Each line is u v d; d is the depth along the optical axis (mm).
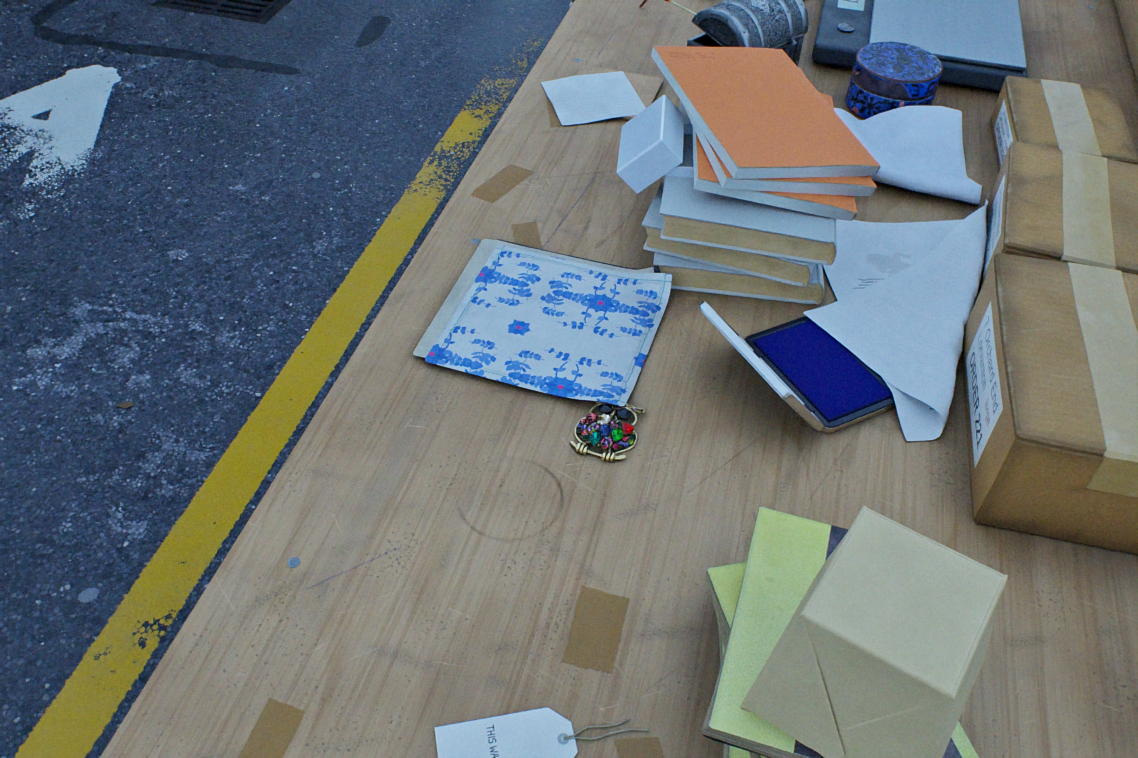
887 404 846
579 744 632
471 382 859
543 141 1139
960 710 532
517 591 711
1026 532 765
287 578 711
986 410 787
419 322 911
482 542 740
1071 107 1117
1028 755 638
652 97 1209
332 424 818
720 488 785
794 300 950
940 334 904
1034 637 700
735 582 640
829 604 488
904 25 1292
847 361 882
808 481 794
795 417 843
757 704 540
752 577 624
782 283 941
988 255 972
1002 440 734
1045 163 994
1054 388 735
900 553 507
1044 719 656
